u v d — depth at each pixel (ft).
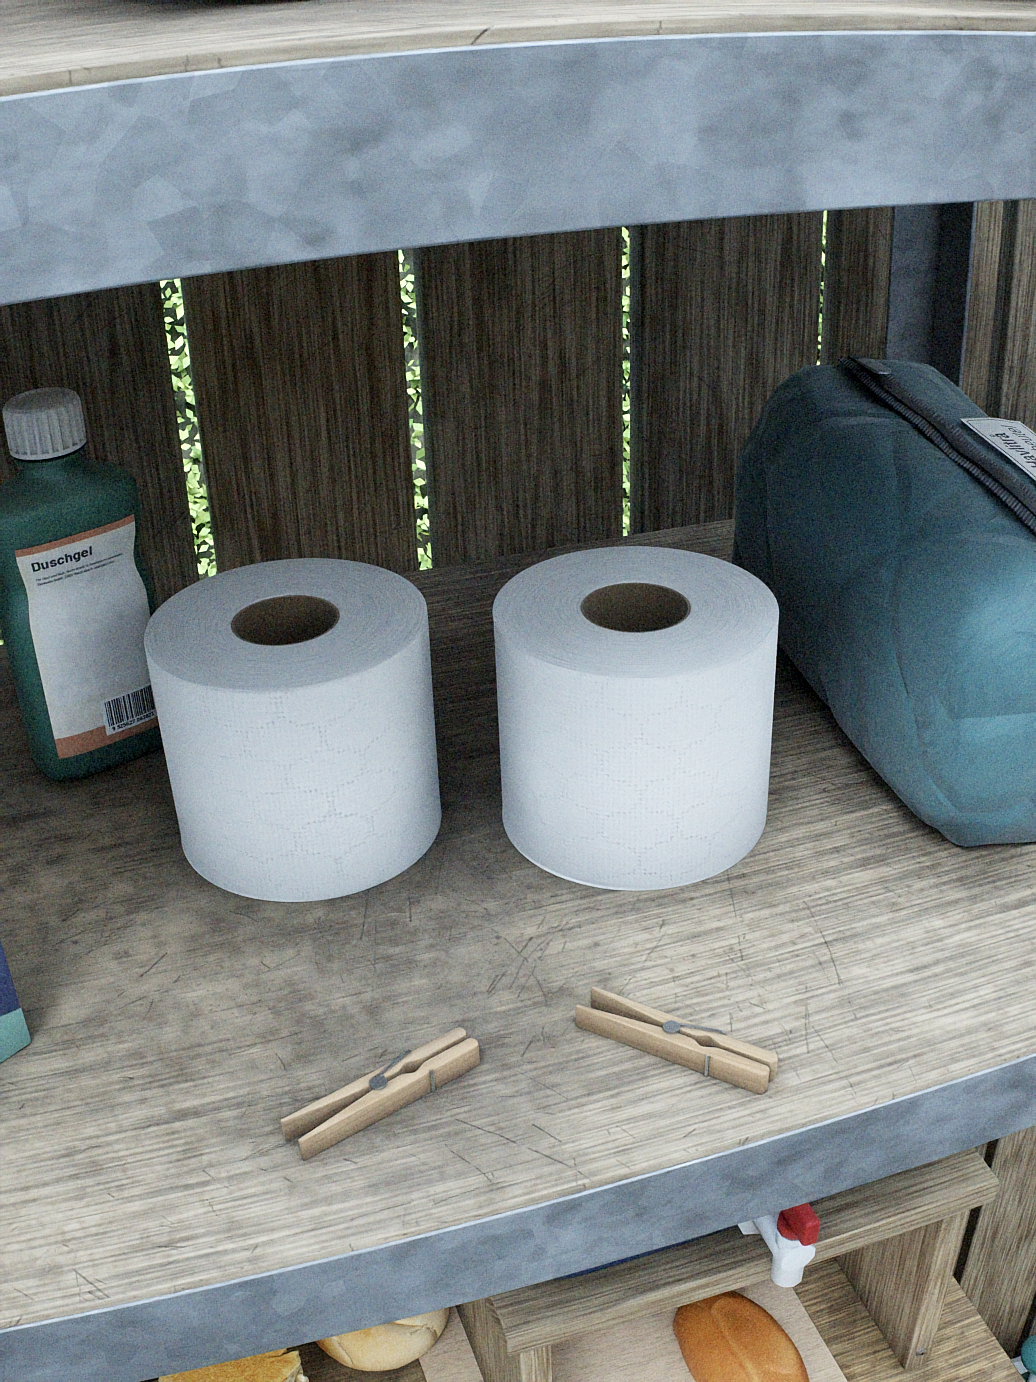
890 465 2.015
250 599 1.967
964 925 1.847
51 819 2.099
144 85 0.869
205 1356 1.468
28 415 1.911
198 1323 1.438
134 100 0.872
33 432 1.923
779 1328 3.229
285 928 1.883
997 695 1.807
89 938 1.870
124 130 0.879
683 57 0.968
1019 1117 1.715
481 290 2.703
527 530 2.983
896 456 2.023
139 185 0.900
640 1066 1.658
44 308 2.465
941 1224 2.969
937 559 1.872
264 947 1.851
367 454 2.796
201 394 2.634
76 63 0.861
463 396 2.797
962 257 2.699
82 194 0.891
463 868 1.983
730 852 1.955
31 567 1.986
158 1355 1.445
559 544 3.022
